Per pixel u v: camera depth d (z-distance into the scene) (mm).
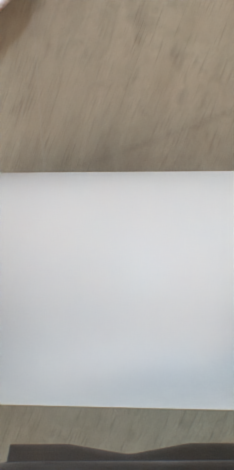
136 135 174
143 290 131
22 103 175
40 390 141
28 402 148
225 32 167
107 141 175
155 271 131
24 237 135
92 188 143
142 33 169
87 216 137
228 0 166
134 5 168
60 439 193
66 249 134
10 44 172
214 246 132
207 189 140
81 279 132
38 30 171
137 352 133
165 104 172
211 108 171
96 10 169
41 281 133
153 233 134
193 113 172
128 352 133
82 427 191
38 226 136
